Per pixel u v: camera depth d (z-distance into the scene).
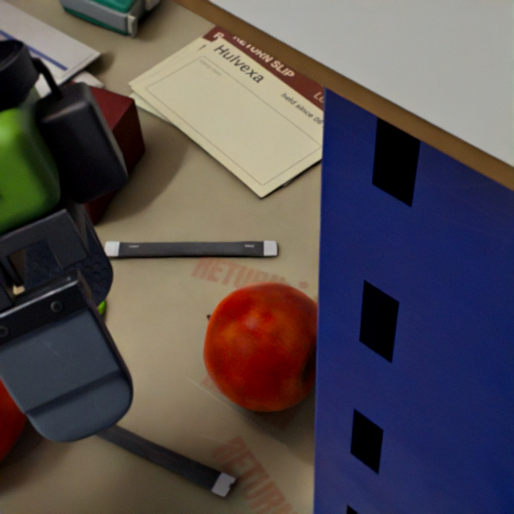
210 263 0.662
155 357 0.617
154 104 0.752
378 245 0.199
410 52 0.128
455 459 0.229
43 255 0.453
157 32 0.812
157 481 0.565
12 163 0.339
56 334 0.356
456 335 0.199
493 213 0.170
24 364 0.358
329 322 0.231
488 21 0.117
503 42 0.117
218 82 0.766
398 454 0.247
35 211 0.348
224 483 0.559
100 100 0.686
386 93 0.136
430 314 0.201
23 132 0.340
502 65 0.119
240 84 0.763
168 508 0.555
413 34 0.126
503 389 0.199
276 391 0.546
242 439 0.580
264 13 0.144
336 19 0.134
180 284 0.651
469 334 0.196
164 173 0.714
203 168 0.716
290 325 0.541
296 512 0.551
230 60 0.781
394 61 0.131
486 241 0.176
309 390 0.575
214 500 0.557
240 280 0.652
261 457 0.572
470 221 0.175
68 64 0.765
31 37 0.785
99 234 0.680
